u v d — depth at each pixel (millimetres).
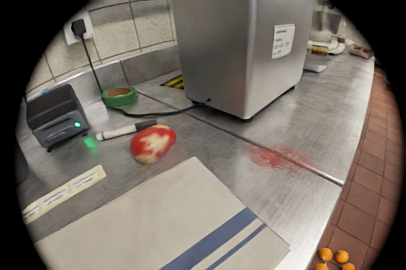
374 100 2334
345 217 1082
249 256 176
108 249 190
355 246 932
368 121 1915
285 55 347
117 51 531
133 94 497
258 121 376
